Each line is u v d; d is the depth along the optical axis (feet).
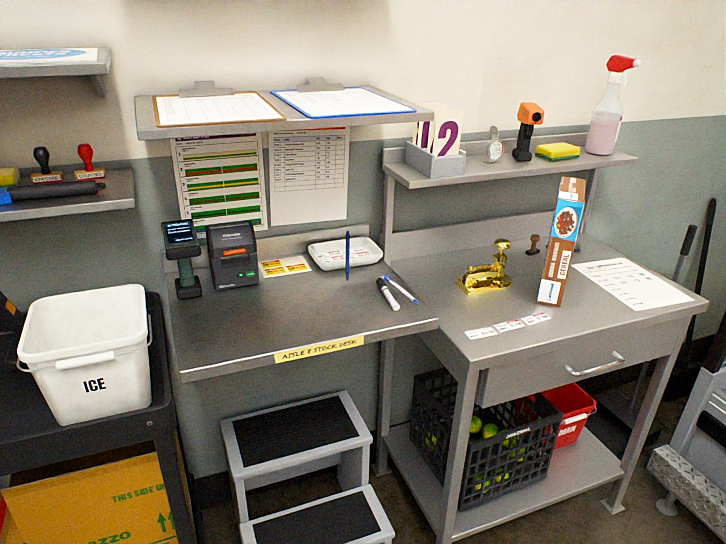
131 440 3.223
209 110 3.339
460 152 4.421
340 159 4.631
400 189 5.005
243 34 3.900
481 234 5.477
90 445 3.130
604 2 4.911
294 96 3.843
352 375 5.849
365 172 4.788
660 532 5.766
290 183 4.558
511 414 5.951
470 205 5.398
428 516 5.213
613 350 4.499
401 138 4.768
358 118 3.353
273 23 3.942
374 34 4.258
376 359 5.875
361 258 4.593
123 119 3.857
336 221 4.904
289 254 4.824
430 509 5.279
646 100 5.645
